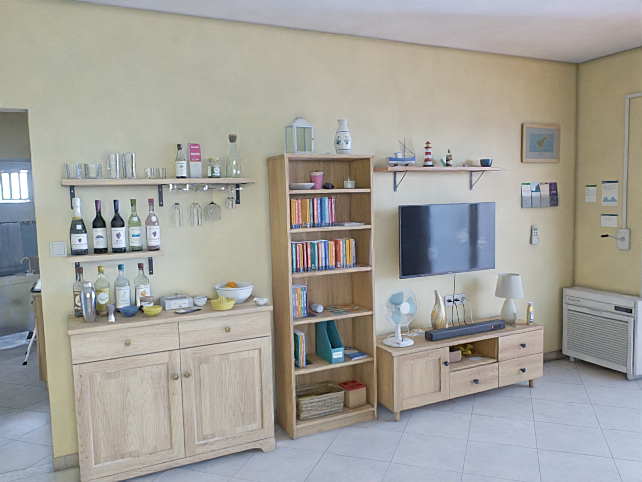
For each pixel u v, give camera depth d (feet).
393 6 10.206
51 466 10.094
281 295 11.060
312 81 11.653
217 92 10.751
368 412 11.754
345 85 12.016
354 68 12.087
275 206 11.049
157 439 9.483
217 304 9.843
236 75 10.899
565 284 15.680
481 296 14.263
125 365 9.148
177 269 10.649
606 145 14.593
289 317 10.723
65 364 9.865
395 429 11.301
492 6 10.347
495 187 14.209
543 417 11.707
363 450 10.410
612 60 14.278
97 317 9.553
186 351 9.597
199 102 10.607
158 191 10.366
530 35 12.344
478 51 13.628
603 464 9.646
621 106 14.130
